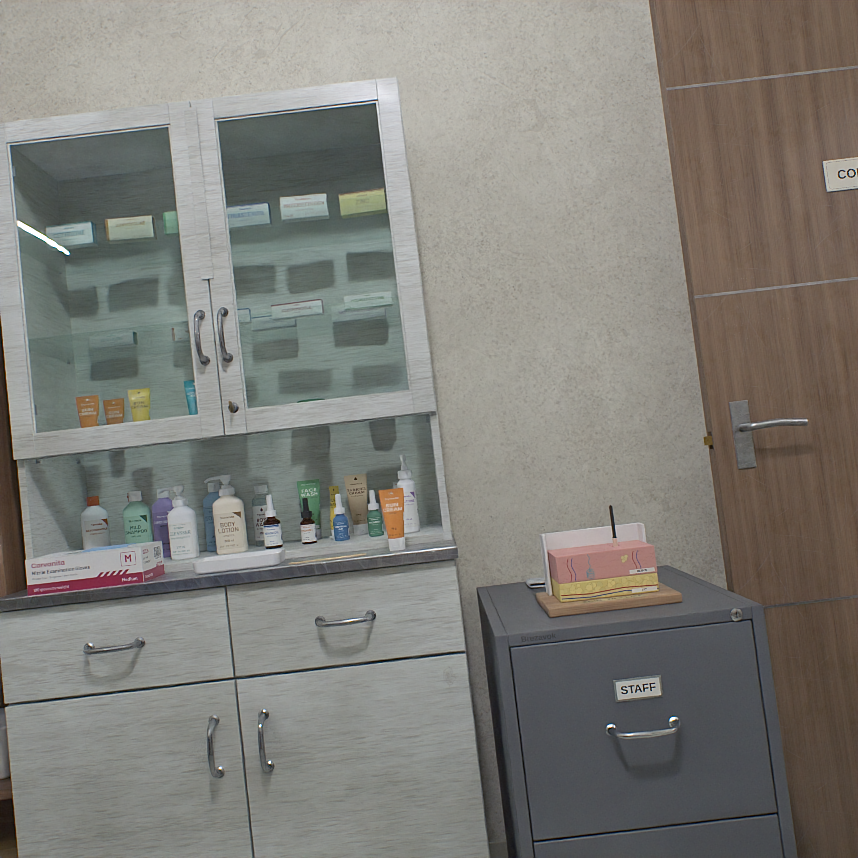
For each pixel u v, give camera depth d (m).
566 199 1.974
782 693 1.720
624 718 1.358
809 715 1.718
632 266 1.965
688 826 1.349
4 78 1.997
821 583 1.731
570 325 1.959
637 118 1.983
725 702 1.358
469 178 1.978
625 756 1.355
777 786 1.351
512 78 1.989
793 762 1.713
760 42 1.790
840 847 1.704
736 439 1.743
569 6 1.997
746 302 1.762
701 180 1.775
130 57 1.997
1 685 1.893
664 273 1.963
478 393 1.952
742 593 1.731
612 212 1.972
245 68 1.994
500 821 1.902
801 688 1.721
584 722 1.358
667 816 1.350
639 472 1.940
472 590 1.929
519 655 1.364
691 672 1.361
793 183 1.774
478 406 1.950
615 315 1.959
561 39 1.993
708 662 1.362
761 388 1.752
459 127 1.984
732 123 1.781
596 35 1.993
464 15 1.998
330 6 2.001
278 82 1.992
